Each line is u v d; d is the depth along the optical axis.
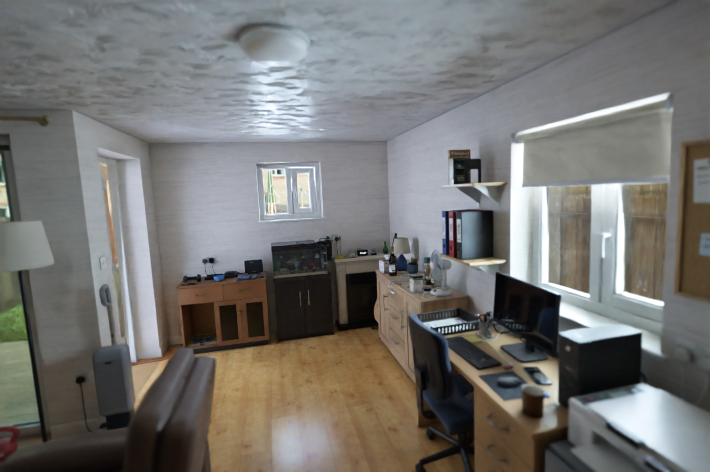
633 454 1.039
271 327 4.274
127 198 3.515
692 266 1.259
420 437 2.342
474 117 2.528
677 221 1.291
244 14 1.218
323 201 4.291
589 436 1.186
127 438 1.012
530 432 1.280
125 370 2.389
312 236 4.299
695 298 1.252
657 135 1.403
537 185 2.037
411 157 3.686
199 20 1.246
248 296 3.780
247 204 4.090
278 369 3.349
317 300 4.018
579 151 1.758
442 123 2.991
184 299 3.633
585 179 1.735
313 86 2.060
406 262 3.686
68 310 2.446
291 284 3.933
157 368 3.476
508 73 1.979
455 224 2.411
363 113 2.814
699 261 1.238
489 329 2.080
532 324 1.766
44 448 1.475
